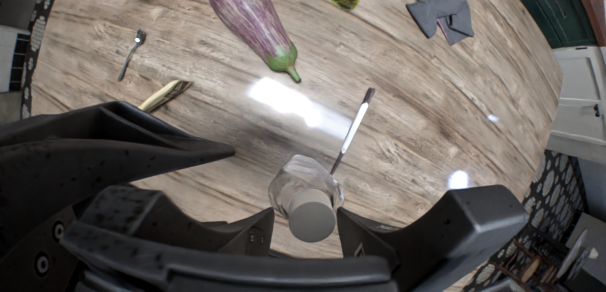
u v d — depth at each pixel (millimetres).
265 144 395
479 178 452
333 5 334
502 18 338
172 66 343
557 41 340
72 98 328
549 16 296
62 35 275
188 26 325
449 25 336
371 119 395
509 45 358
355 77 373
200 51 341
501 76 381
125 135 71
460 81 382
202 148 98
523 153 447
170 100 360
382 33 352
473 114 404
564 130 673
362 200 439
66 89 319
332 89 376
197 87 359
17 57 623
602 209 1193
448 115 401
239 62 353
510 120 415
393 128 402
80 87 325
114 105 76
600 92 280
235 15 264
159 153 65
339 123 393
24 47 660
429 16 327
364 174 423
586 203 1595
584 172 1213
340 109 387
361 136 402
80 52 301
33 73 785
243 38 303
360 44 356
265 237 112
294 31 344
